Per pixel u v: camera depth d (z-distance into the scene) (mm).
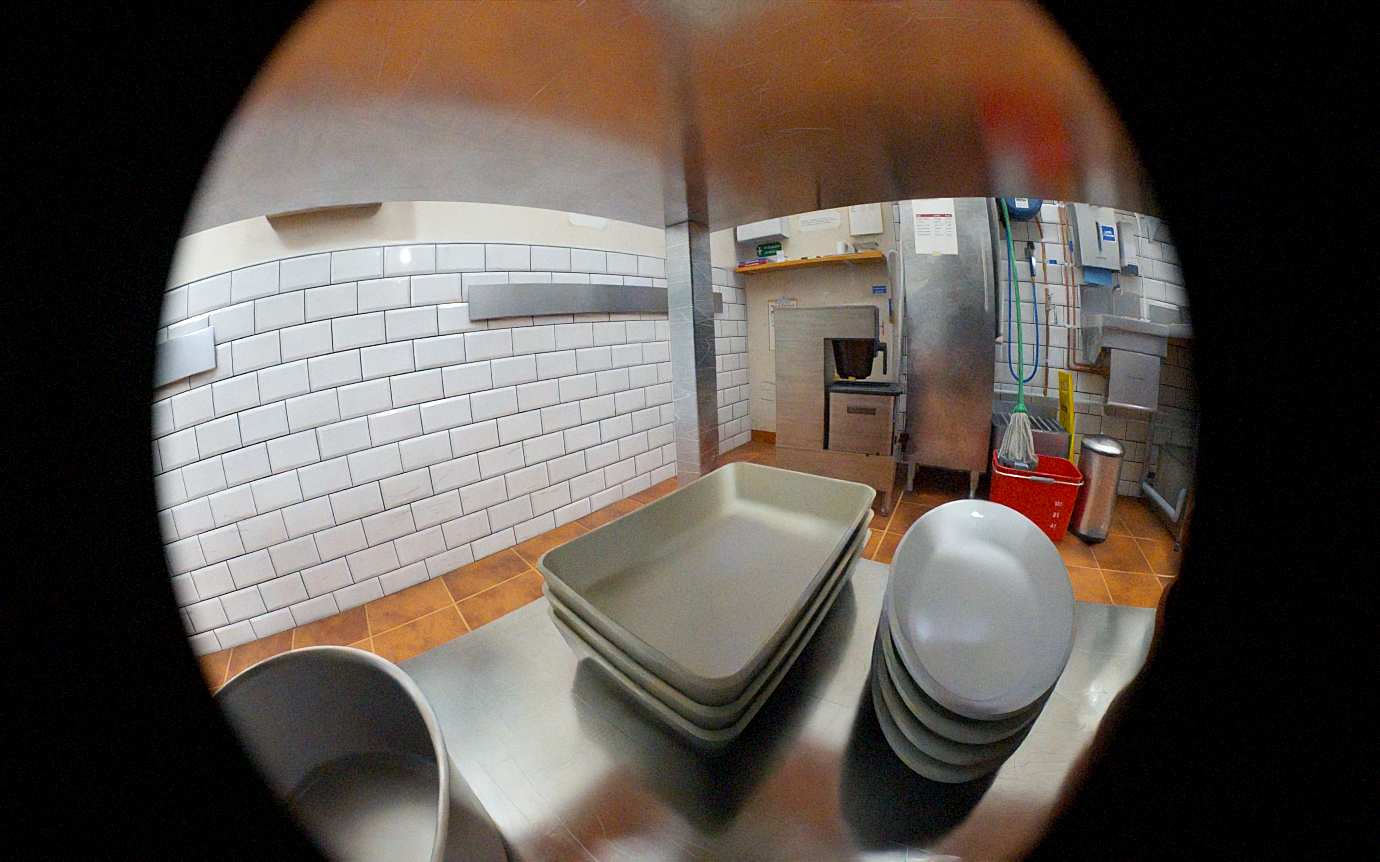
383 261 958
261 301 626
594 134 193
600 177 260
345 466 921
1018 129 119
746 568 290
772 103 165
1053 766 81
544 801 141
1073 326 1153
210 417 502
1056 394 1307
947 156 185
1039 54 58
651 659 162
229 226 463
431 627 924
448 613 1002
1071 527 948
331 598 856
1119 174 90
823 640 256
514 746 174
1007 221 1169
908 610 194
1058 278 1185
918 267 1421
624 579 286
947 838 84
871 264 1971
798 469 1672
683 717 161
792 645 185
